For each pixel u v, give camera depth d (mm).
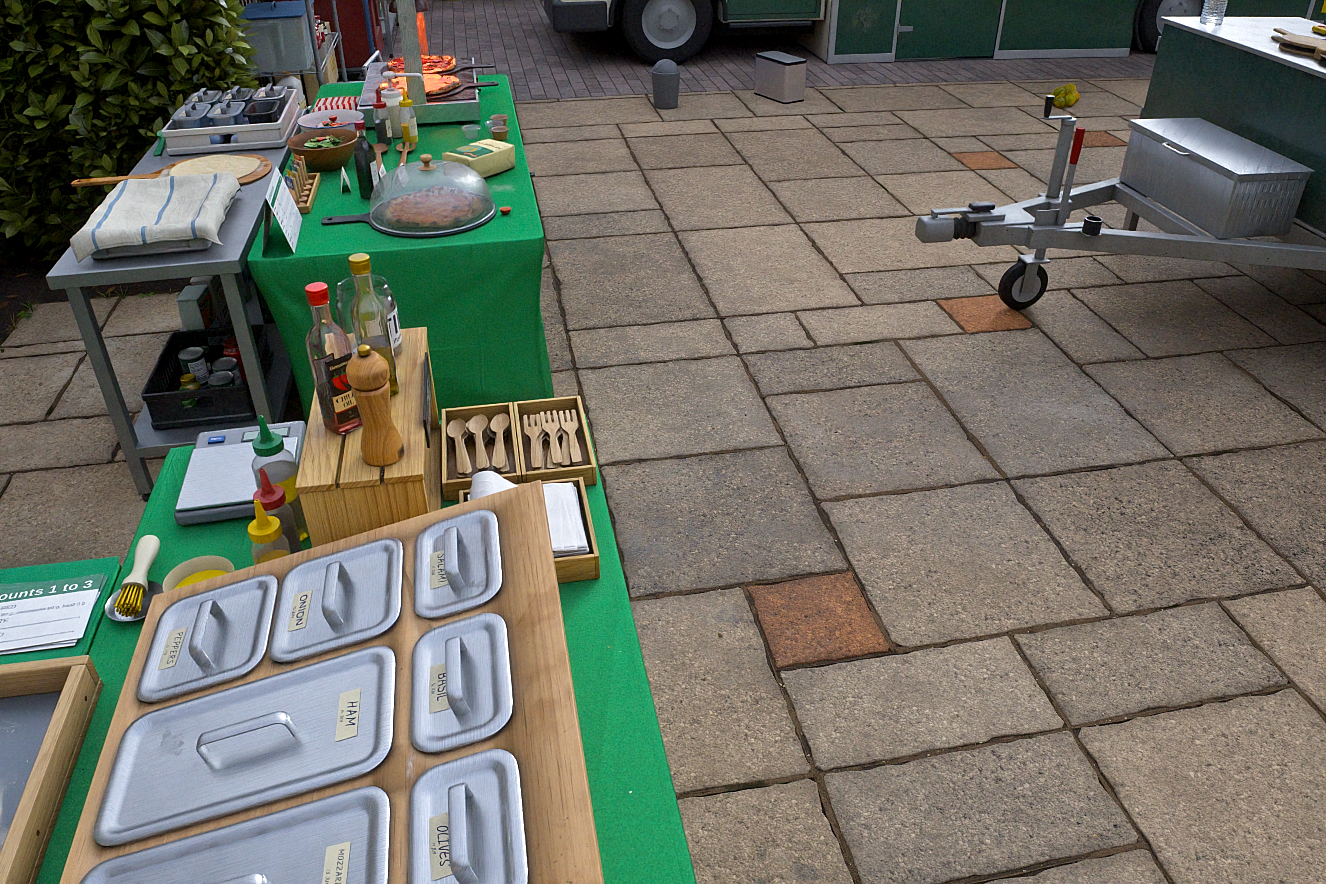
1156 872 1836
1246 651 2321
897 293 3990
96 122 3752
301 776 970
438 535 1238
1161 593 2497
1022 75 7165
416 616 1126
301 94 5428
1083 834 1911
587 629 1364
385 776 948
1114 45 7700
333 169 3004
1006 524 2737
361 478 1305
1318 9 7945
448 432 1723
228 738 1034
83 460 2988
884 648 2341
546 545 1176
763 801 1983
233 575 1267
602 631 1361
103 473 2929
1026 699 2205
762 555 2627
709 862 1868
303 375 2677
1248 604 2459
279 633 1145
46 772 1085
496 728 959
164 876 906
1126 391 3346
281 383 3004
